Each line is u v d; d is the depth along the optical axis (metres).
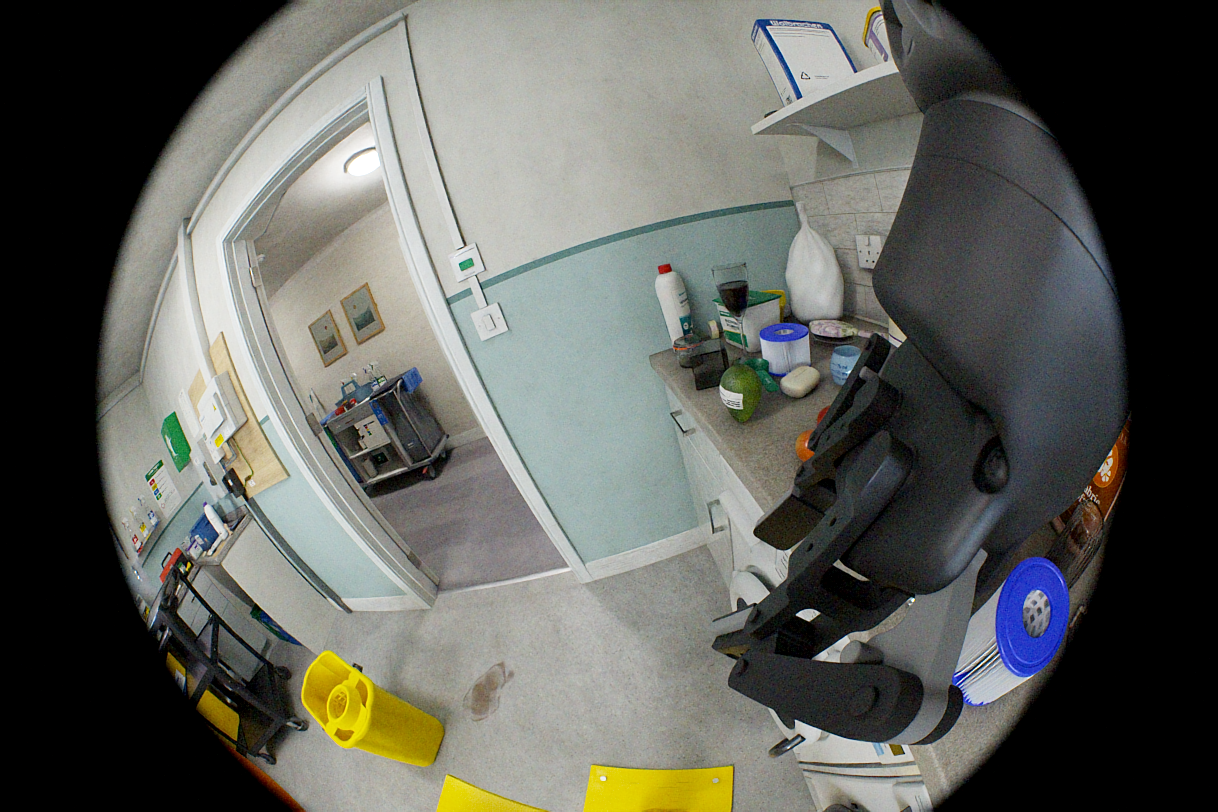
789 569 0.067
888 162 0.385
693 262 0.841
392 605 1.291
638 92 0.608
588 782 0.492
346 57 0.313
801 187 0.711
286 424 0.834
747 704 0.640
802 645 0.061
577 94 0.595
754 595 0.464
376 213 2.036
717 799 0.353
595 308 0.862
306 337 2.339
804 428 0.439
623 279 0.839
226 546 0.665
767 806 0.272
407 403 2.448
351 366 2.577
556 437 1.005
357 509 1.118
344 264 2.167
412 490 2.536
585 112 0.625
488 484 2.279
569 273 0.813
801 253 0.676
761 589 0.464
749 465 0.417
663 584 1.189
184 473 0.732
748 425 0.497
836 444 0.084
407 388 2.320
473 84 0.528
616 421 1.011
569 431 1.003
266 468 0.857
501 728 0.711
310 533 1.050
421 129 0.552
